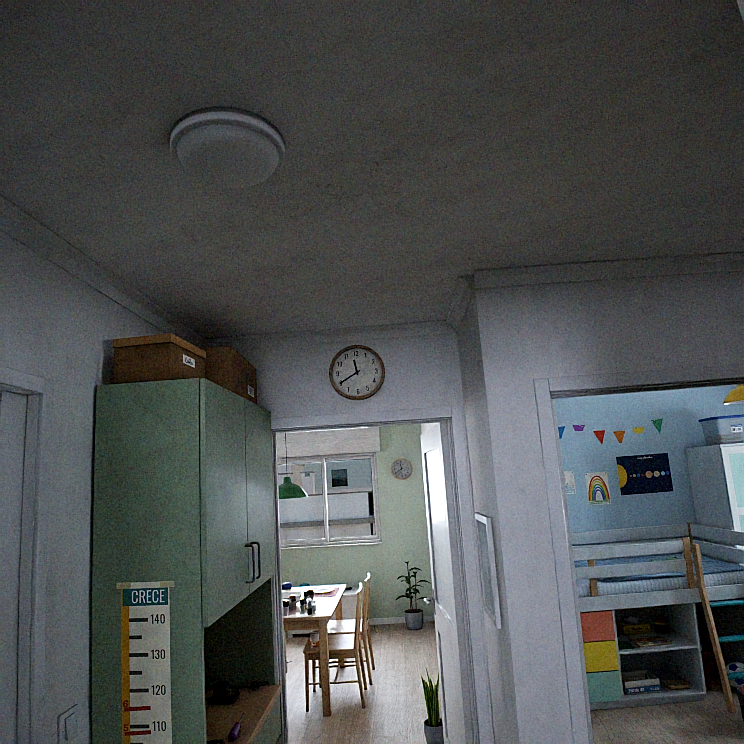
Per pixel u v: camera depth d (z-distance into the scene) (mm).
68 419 1532
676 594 3752
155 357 1684
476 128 1122
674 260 1912
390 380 2550
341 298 2144
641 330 1909
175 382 1658
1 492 1280
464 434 2484
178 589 1539
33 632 1289
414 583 6427
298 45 872
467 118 1088
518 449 1851
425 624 6209
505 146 1192
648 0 813
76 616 1486
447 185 1345
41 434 1386
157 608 1530
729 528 4260
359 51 894
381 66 931
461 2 806
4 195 1237
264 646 2303
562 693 1694
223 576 1683
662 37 890
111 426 1642
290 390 2565
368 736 3547
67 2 751
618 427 4976
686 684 3764
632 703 3670
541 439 1841
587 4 818
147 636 1517
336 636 4430
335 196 1364
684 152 1246
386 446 6758
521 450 1850
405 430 6785
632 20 852
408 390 2536
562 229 1636
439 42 884
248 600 2344
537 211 1510
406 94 1007
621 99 1049
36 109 965
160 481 1602
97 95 946
